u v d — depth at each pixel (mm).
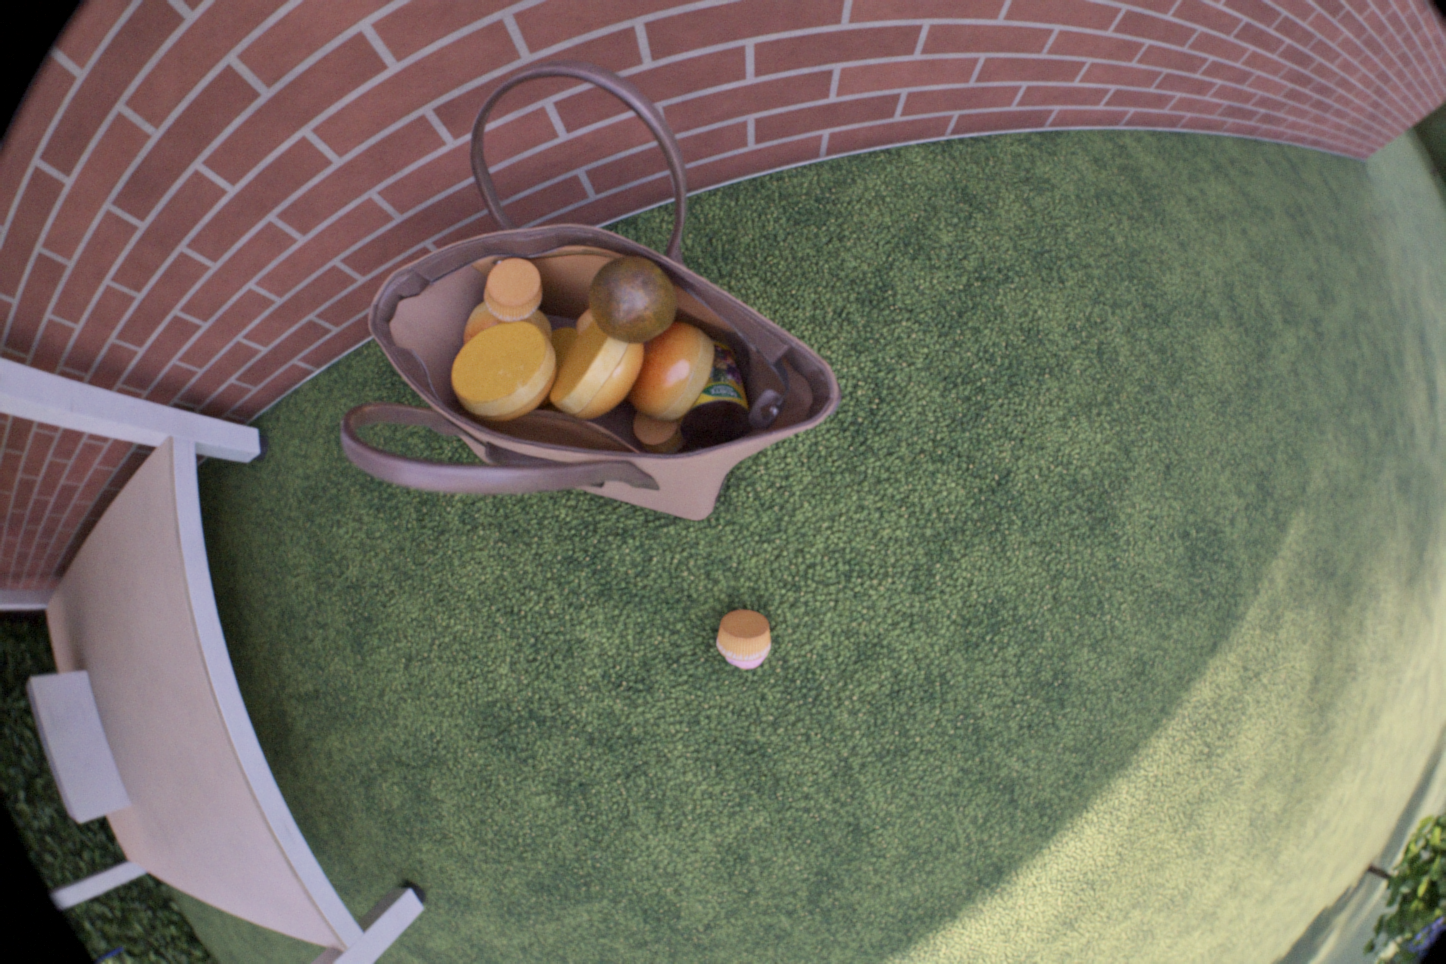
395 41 257
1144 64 508
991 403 653
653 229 678
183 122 164
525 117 427
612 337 421
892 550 634
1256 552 629
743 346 607
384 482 642
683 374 504
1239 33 369
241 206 301
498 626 623
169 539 393
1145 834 578
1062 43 475
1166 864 567
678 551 634
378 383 657
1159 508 638
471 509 638
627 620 625
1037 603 625
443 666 616
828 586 629
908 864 586
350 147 337
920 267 672
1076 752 601
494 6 276
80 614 370
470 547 633
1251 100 568
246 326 458
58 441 260
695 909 578
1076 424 650
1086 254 679
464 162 447
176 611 383
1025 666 617
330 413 653
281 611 619
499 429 544
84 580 379
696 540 635
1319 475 643
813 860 588
